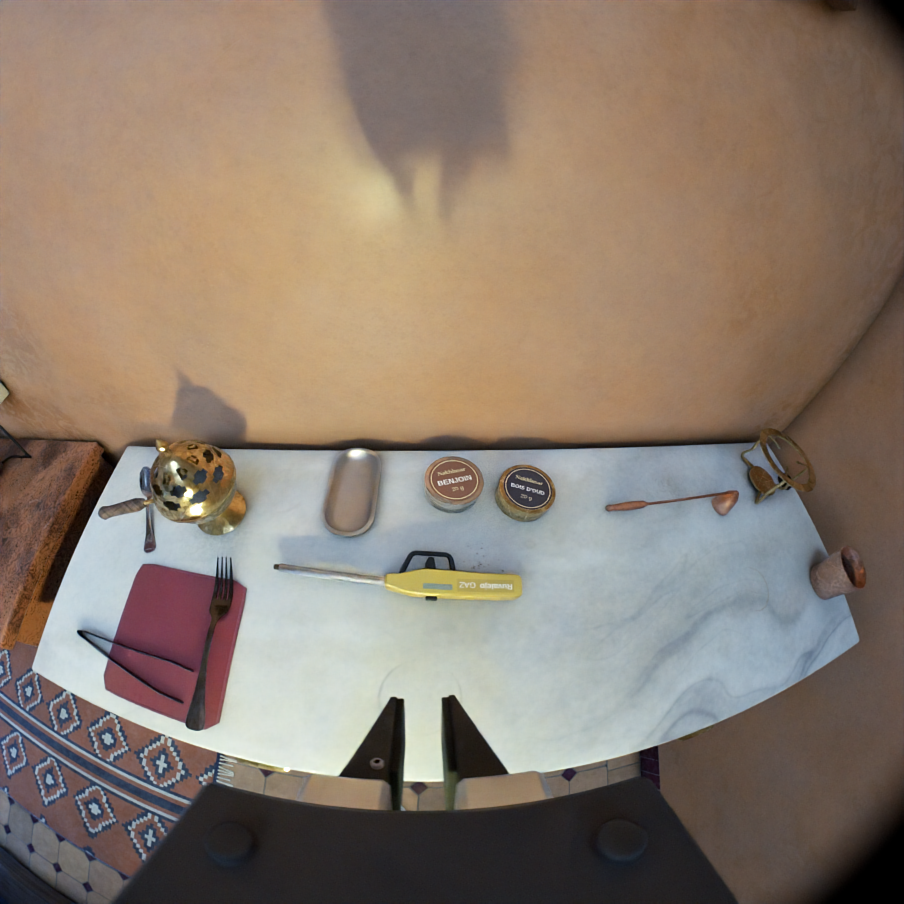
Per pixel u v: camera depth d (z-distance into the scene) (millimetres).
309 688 271
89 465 515
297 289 305
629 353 321
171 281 297
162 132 184
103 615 320
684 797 310
